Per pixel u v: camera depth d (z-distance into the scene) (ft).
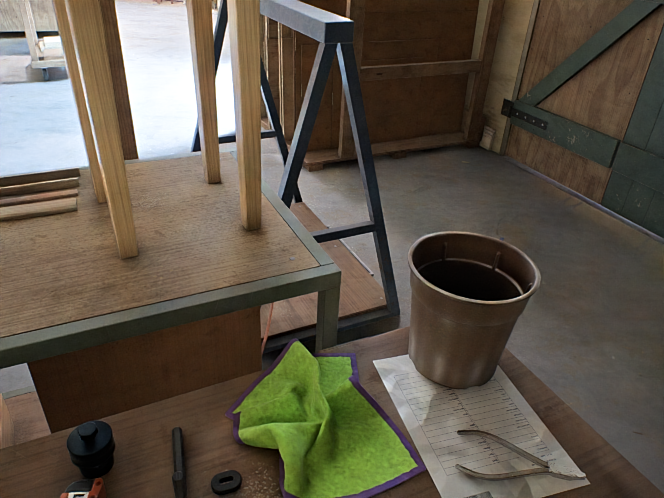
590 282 7.338
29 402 4.220
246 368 3.556
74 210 3.119
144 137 11.229
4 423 3.718
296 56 9.527
